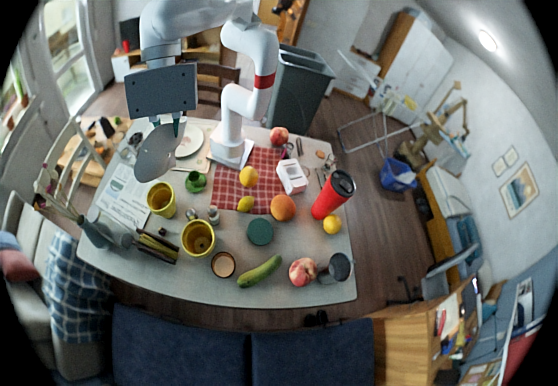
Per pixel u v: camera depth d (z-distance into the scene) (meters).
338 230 0.621
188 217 0.477
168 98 0.246
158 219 0.513
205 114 1.897
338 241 0.658
